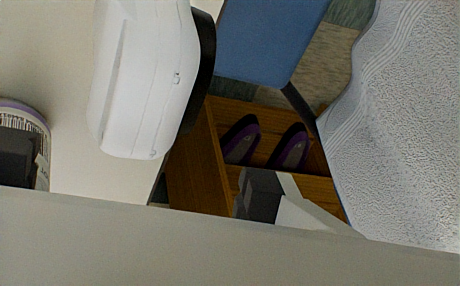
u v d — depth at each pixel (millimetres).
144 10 262
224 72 788
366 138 665
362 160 664
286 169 1583
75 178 476
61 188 480
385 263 105
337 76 1510
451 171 533
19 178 133
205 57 281
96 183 485
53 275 80
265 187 146
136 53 254
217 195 1207
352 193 665
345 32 1413
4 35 372
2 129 140
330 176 1485
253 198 143
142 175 491
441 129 555
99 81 289
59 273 81
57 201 98
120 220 96
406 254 110
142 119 276
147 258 88
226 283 87
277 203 145
